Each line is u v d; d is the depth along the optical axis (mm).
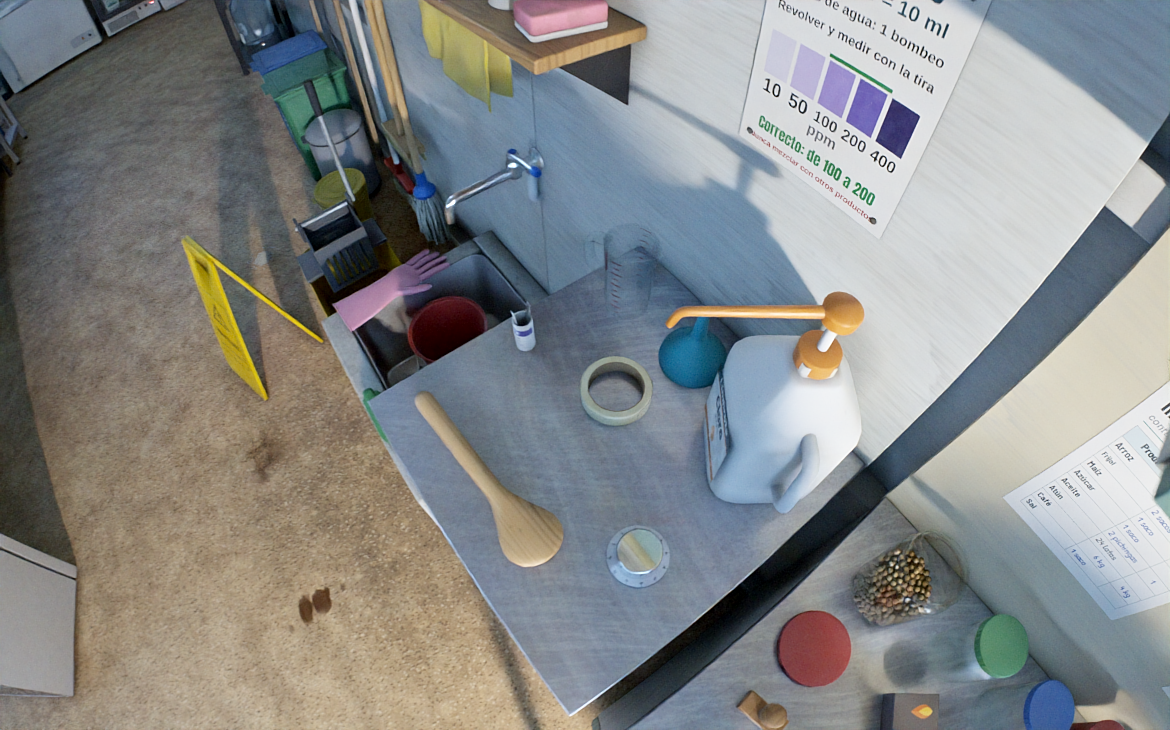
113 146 2746
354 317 1425
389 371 1653
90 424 1687
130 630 1298
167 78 3208
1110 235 373
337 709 1258
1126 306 340
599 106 841
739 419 584
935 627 628
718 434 664
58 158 2743
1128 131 280
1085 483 437
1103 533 434
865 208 535
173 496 1563
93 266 2152
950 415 644
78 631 1263
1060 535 487
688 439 764
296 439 1705
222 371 1841
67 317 1976
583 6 608
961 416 628
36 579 1160
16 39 3161
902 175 476
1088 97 295
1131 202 311
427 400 761
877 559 633
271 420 1739
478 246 1593
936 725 529
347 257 1728
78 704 1131
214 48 3416
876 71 438
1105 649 471
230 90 2998
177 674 1249
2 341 1892
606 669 597
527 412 783
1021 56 323
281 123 2729
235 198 2380
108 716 1133
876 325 606
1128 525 403
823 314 482
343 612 1412
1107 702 485
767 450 569
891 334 593
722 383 652
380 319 1501
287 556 1489
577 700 576
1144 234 312
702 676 608
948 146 421
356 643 1366
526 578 656
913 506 694
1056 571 509
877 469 823
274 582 1442
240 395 1788
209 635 1329
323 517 1565
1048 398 445
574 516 702
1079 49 282
